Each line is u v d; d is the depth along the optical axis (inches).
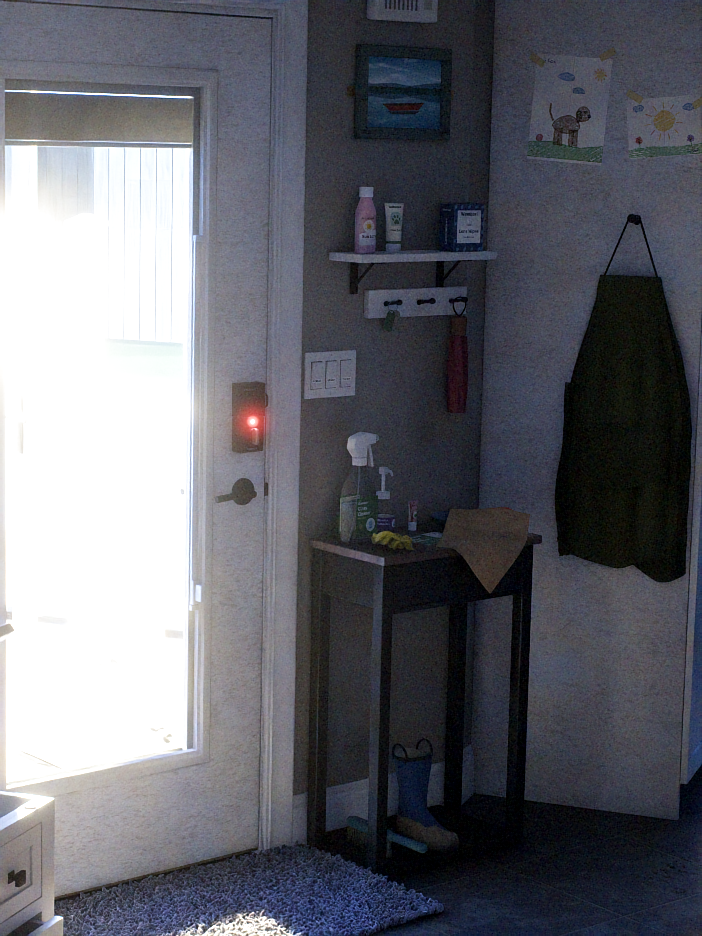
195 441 197.92
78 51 184.29
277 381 202.39
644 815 225.06
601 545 221.08
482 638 228.63
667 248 215.90
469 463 222.73
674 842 216.86
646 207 216.06
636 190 216.18
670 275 216.17
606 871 207.79
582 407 219.02
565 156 218.19
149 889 197.95
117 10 186.24
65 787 193.15
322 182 203.30
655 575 220.18
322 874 202.65
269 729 207.64
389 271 210.16
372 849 203.96
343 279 206.55
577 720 226.18
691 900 200.46
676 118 213.74
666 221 215.56
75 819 194.92
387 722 202.30
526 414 223.47
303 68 199.16
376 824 203.22
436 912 194.94
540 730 227.79
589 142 217.13
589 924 193.70
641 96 214.70
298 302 202.50
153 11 188.66
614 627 223.35
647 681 222.91
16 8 179.90
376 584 200.24
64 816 194.10
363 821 212.35
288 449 204.28
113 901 194.22
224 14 194.05
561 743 227.17
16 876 164.62
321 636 207.81
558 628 225.50
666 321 215.32
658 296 215.12
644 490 218.09
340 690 213.44
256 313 200.36
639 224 216.55
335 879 201.85
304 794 211.97
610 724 224.97
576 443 220.10
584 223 218.51
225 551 201.80
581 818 223.77
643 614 222.06
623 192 216.67
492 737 229.81
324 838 211.60
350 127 204.58
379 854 203.94
